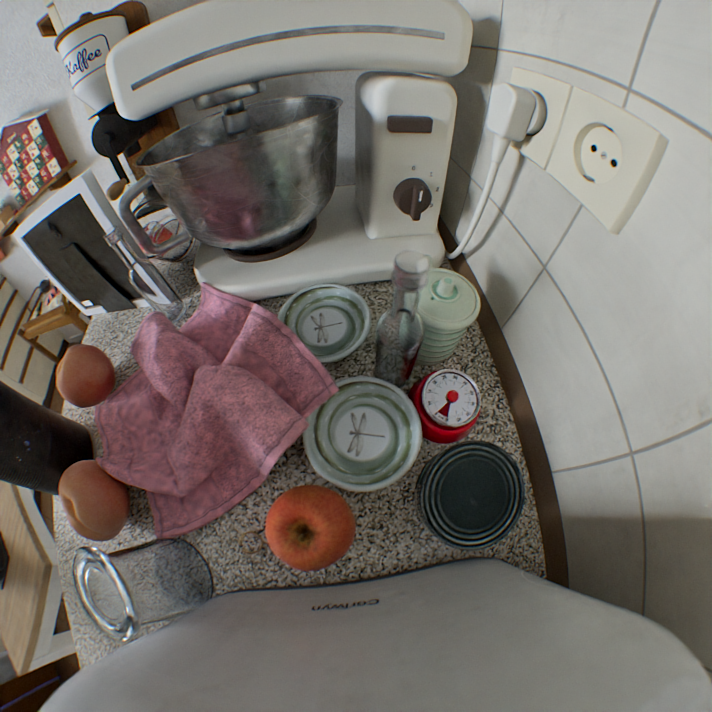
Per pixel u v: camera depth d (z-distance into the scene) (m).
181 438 0.165
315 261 0.285
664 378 0.079
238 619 0.092
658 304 0.080
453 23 0.095
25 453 0.103
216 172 0.158
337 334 0.266
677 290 0.066
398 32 0.107
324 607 0.111
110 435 0.198
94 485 0.135
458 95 0.209
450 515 0.161
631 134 0.056
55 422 0.158
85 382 0.191
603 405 0.126
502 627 0.057
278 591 0.140
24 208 0.409
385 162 0.216
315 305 0.284
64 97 0.248
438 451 0.213
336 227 0.317
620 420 0.111
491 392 0.237
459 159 0.259
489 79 0.151
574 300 0.147
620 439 0.109
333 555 0.135
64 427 0.170
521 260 0.200
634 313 0.098
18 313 0.833
